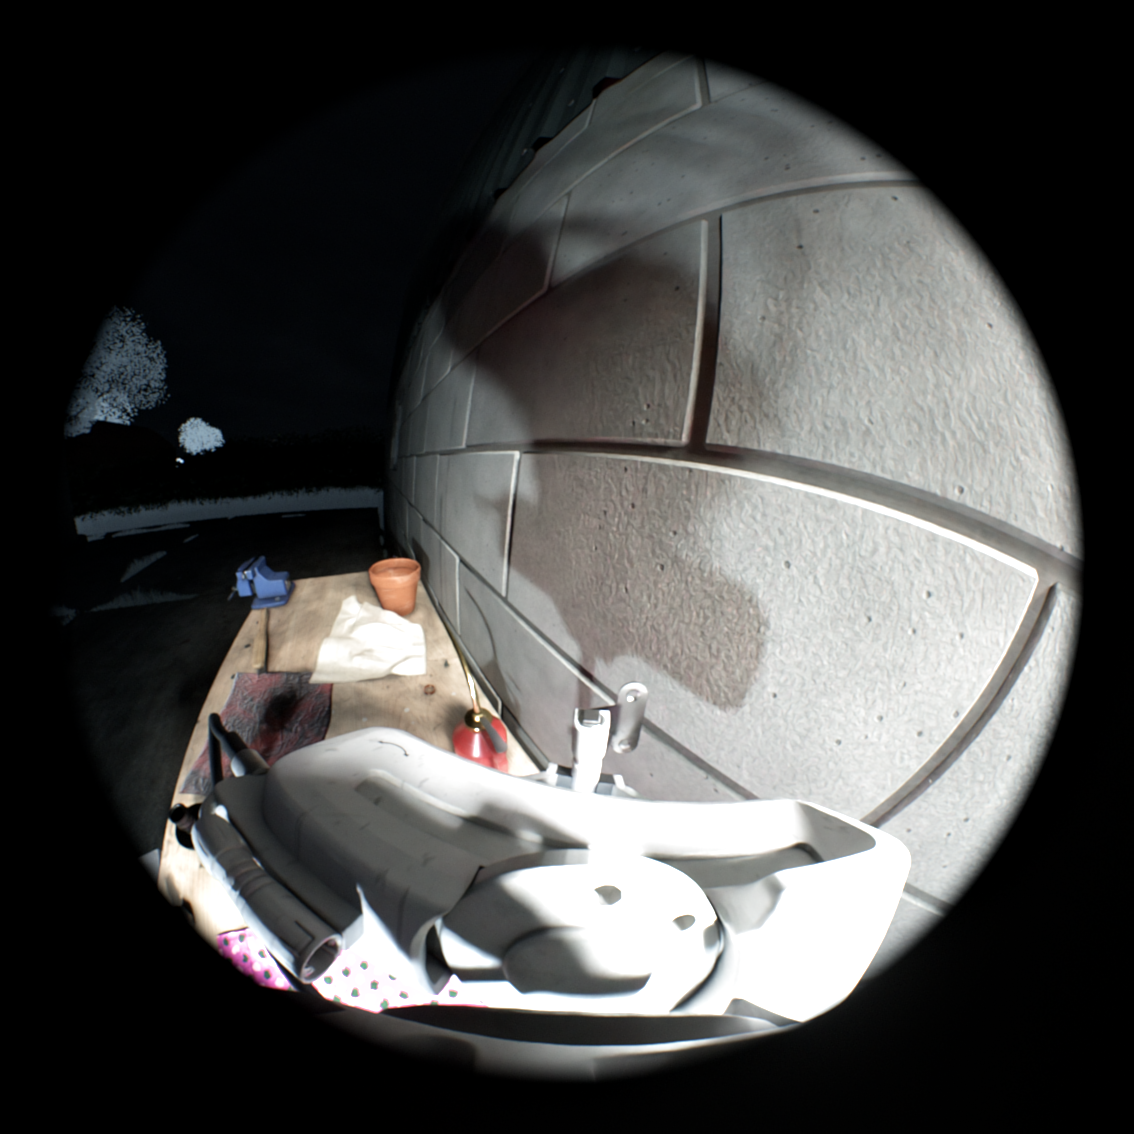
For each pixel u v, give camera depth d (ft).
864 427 0.238
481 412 1.294
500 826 0.166
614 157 0.357
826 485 0.316
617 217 0.458
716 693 0.495
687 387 0.477
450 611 2.095
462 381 1.525
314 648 1.490
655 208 0.364
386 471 9.391
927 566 0.183
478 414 1.327
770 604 0.406
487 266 1.212
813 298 0.226
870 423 0.228
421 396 2.821
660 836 0.170
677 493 0.539
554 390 0.815
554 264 0.736
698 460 0.503
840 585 0.304
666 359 0.498
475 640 1.675
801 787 0.317
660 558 0.592
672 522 0.558
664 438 0.545
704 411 0.471
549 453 0.873
